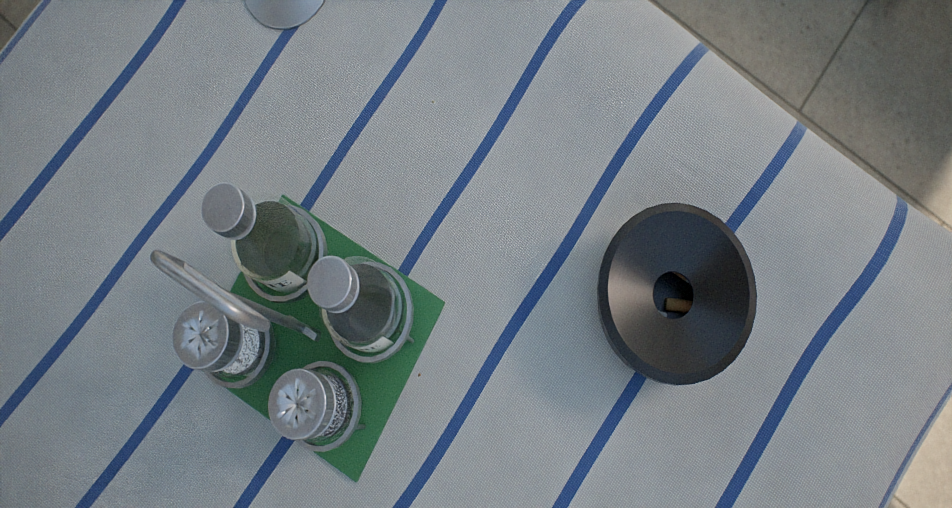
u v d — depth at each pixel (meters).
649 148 0.512
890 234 0.483
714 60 0.527
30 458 0.503
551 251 0.510
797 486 0.458
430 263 0.514
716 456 0.475
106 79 0.547
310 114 0.539
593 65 0.518
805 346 0.478
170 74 0.550
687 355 0.449
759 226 0.493
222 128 0.540
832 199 0.489
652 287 0.469
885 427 0.461
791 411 0.469
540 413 0.491
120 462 0.500
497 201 0.519
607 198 0.514
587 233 0.511
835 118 1.279
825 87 1.290
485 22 0.536
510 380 0.496
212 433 0.500
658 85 0.514
